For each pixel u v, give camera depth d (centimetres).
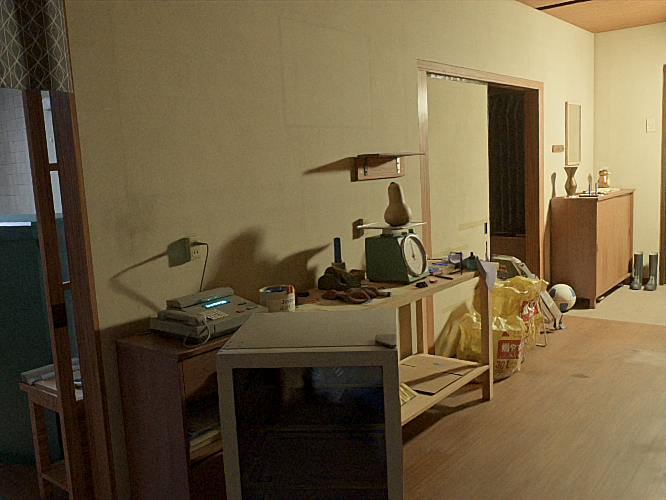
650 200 602.5
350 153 315.3
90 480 227.3
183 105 233.8
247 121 259.5
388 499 166.8
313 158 293.2
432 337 389.4
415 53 359.0
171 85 229.2
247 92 258.7
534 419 316.9
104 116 208.9
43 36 184.3
